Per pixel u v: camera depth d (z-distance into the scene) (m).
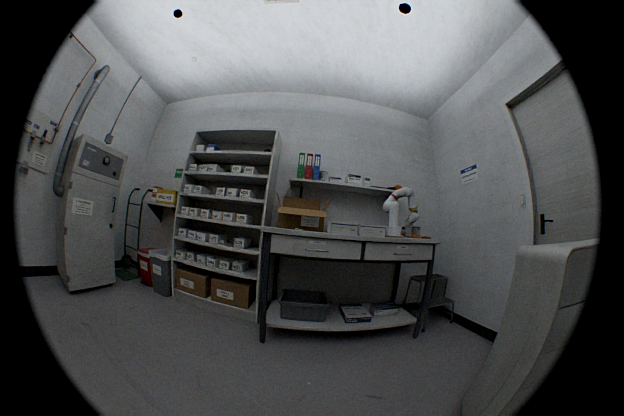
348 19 0.845
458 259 1.295
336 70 1.482
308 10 0.796
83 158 0.526
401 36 0.875
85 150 0.531
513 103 0.543
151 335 0.624
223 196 1.389
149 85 1.362
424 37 0.787
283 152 1.782
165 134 1.798
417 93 1.521
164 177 1.711
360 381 0.628
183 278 1.283
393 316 1.200
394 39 0.934
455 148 1.429
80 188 0.539
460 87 1.143
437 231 1.709
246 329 1.123
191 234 1.369
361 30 0.934
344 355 0.904
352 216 1.707
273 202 1.690
